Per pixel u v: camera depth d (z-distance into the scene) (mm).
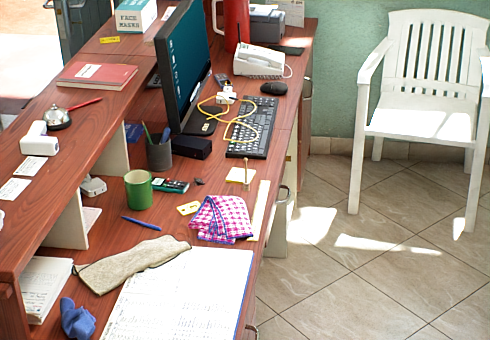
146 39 2654
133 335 1704
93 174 2343
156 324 1734
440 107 3410
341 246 3232
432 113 3360
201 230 2053
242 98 2754
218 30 3182
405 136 3204
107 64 2416
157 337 1697
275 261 3152
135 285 1857
